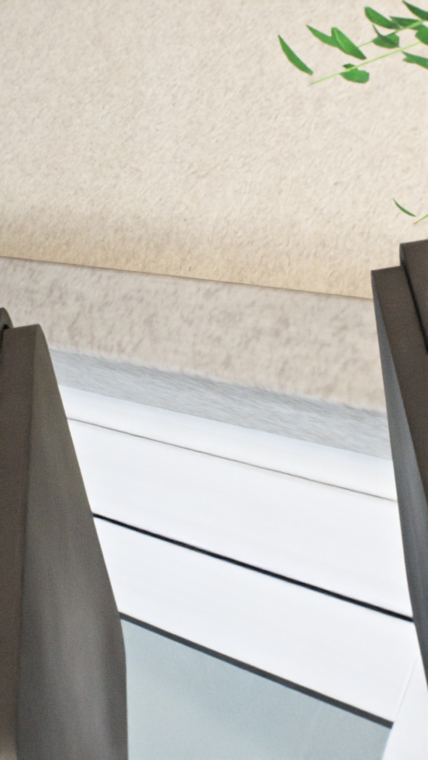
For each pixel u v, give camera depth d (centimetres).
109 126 96.4
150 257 88.5
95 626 10.6
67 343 84.6
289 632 85.9
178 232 87.3
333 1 84.2
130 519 96.0
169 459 95.1
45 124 102.2
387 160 76.7
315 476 85.7
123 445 98.9
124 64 97.6
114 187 93.6
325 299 70.7
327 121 81.1
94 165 96.1
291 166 82.0
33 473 9.2
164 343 78.3
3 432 9.3
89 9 103.2
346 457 84.3
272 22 87.7
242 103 87.1
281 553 85.4
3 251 100.5
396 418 9.9
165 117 92.2
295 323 71.7
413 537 10.1
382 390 66.2
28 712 7.9
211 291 77.0
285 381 70.8
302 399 70.5
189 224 86.8
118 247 91.1
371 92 79.4
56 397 10.5
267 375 71.8
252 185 83.9
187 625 92.0
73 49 102.9
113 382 91.6
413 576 10.8
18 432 9.3
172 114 91.8
